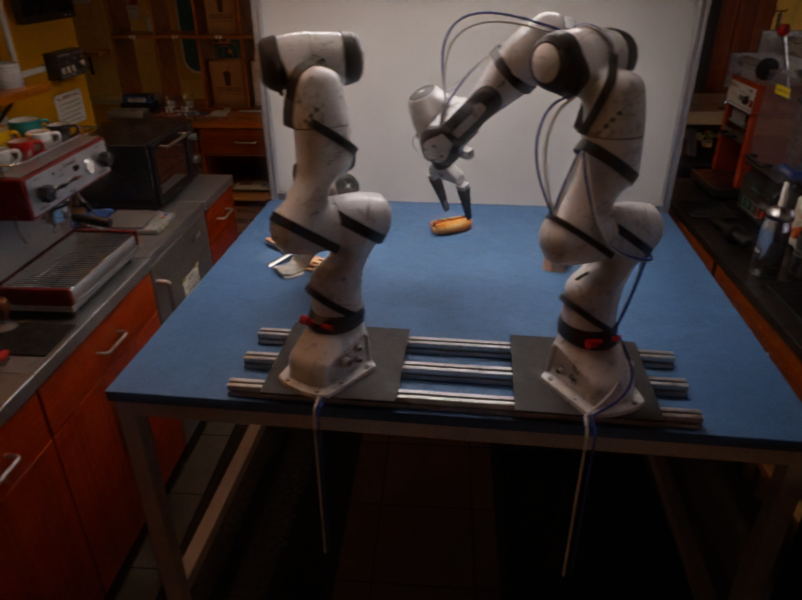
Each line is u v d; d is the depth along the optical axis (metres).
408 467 2.498
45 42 2.461
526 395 1.342
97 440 1.824
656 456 2.220
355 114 2.373
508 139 2.345
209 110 4.090
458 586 2.026
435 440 2.635
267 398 1.397
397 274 1.937
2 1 2.218
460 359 1.528
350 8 2.204
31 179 1.583
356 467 2.501
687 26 2.100
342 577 2.060
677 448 1.319
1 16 2.195
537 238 2.170
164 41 4.036
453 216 2.360
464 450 2.580
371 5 2.191
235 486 2.146
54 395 1.613
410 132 2.378
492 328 1.653
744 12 3.817
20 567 1.499
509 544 2.161
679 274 1.918
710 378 1.450
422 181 2.461
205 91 4.045
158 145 2.419
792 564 1.661
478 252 2.074
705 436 1.285
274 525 2.243
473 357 1.535
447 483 2.420
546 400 1.326
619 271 1.250
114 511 1.932
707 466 2.346
